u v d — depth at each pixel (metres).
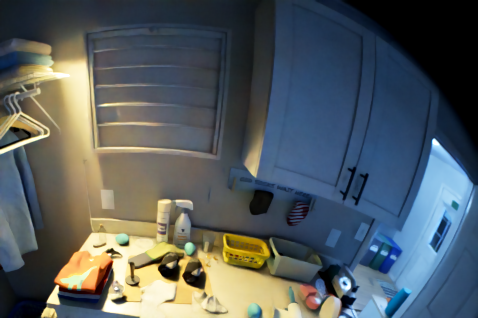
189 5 0.360
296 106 0.444
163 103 0.740
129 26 0.465
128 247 1.225
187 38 0.496
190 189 1.055
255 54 0.465
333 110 0.395
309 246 1.056
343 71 0.265
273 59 0.348
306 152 0.548
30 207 1.234
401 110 0.230
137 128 0.863
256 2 0.258
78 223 1.335
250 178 0.920
